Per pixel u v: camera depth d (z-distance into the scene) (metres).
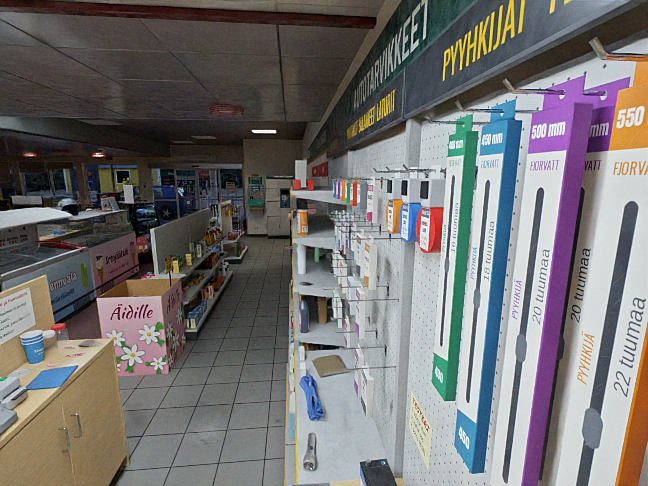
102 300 3.054
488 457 0.614
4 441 1.258
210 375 3.224
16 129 5.279
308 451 1.278
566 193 0.327
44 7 1.323
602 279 0.285
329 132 3.099
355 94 1.851
